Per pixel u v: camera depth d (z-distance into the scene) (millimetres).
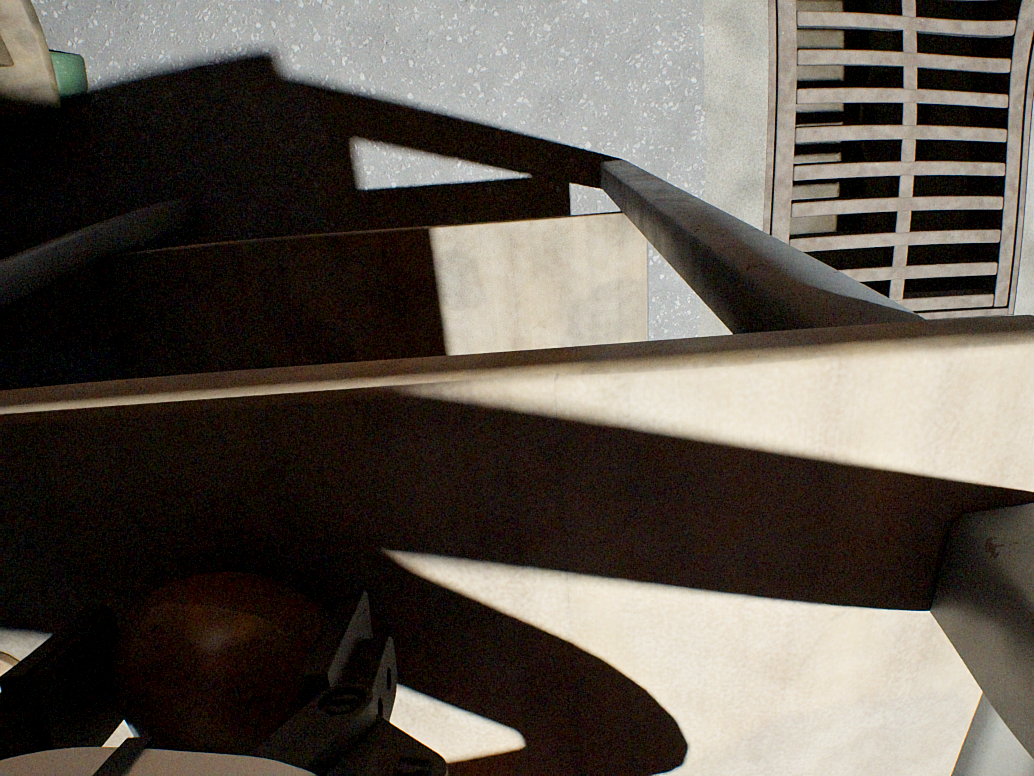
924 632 205
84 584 197
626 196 693
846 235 1017
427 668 208
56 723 135
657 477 183
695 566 194
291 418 175
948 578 186
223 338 810
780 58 919
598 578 195
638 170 790
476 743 221
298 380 183
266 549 191
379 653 153
